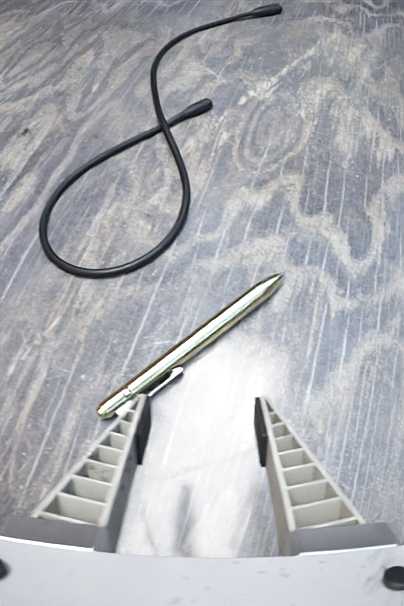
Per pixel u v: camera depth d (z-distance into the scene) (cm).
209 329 28.5
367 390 27.0
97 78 45.7
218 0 55.0
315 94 42.2
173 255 32.9
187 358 28.1
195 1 55.1
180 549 22.8
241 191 35.7
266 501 24.0
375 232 33.1
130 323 30.2
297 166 36.9
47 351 29.4
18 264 33.3
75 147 39.8
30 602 7.1
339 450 25.2
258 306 30.4
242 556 22.4
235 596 7.7
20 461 25.6
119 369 28.6
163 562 8.6
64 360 29.0
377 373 27.5
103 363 28.8
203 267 32.2
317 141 38.5
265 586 7.9
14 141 41.1
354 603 7.3
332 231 33.3
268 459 15.7
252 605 7.4
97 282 32.0
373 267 31.5
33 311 31.0
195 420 26.7
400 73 44.3
